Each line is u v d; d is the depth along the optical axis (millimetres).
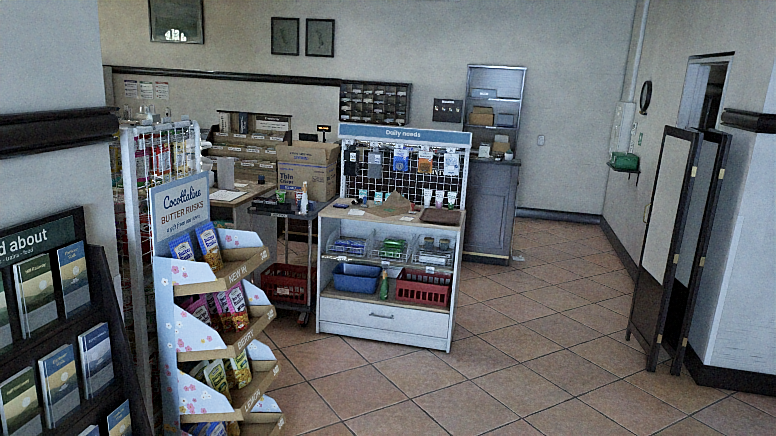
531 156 7354
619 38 6779
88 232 1743
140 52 8159
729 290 3392
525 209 7531
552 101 7125
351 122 7754
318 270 3830
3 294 1406
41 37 1491
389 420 3039
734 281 3373
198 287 2020
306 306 3997
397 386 3371
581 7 6781
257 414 2577
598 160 7189
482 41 7121
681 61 4677
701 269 3452
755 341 3436
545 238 6632
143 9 7980
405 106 7279
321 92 7736
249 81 7918
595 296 4936
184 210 2178
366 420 3028
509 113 7266
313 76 7703
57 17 1536
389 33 7340
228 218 4284
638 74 6169
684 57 4609
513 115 6946
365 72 7537
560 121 7166
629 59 6717
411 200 5571
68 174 1636
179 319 2057
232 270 2248
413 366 3606
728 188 3455
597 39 6833
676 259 3467
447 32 7183
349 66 7562
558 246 6344
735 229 3295
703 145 3482
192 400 2140
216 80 8019
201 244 2227
